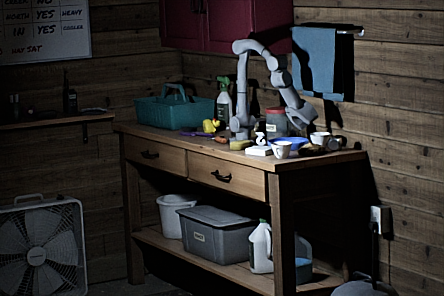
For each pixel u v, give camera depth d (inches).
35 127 235.10
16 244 227.00
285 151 188.77
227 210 222.09
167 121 227.03
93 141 241.81
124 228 247.89
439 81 175.35
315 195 194.15
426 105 178.73
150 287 242.40
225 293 235.54
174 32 231.70
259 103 223.00
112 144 244.07
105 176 244.17
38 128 235.45
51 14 233.24
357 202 195.22
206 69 240.23
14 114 226.80
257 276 205.07
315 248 211.66
